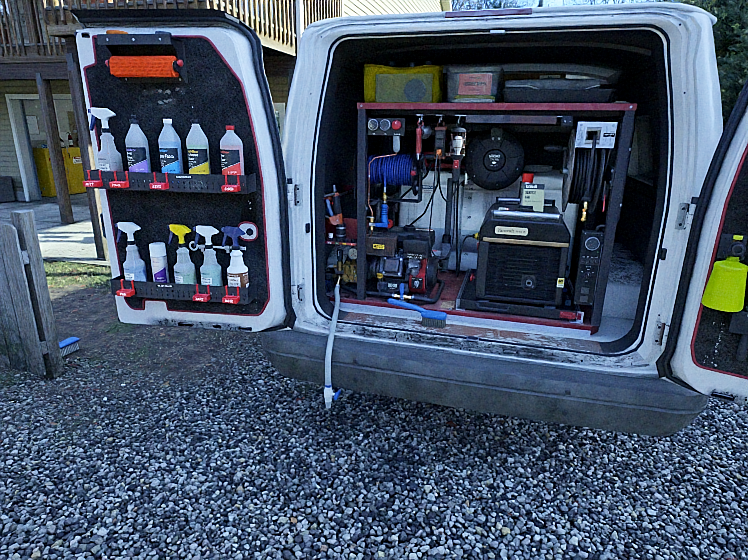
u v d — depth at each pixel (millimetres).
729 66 7756
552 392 2010
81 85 5603
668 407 1915
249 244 2151
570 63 2860
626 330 2381
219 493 2336
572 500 2315
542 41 2313
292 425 2846
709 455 2640
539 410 2053
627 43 2188
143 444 2654
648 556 2008
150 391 3191
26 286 3055
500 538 2085
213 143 2039
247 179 1971
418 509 2252
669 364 1903
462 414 3010
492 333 2316
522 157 2620
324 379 2322
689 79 1697
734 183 1586
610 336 2307
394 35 1994
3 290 3115
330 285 2957
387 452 2619
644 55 2260
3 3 7459
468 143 2974
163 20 1936
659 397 1918
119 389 3198
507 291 2414
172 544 2035
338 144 2812
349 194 3222
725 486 2423
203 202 2122
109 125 2078
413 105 2236
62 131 11943
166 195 2136
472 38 2007
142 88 2012
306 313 2414
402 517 2199
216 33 1914
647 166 3353
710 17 1704
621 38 2110
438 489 2370
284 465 2504
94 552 1984
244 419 2898
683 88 1726
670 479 2462
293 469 2474
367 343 2308
